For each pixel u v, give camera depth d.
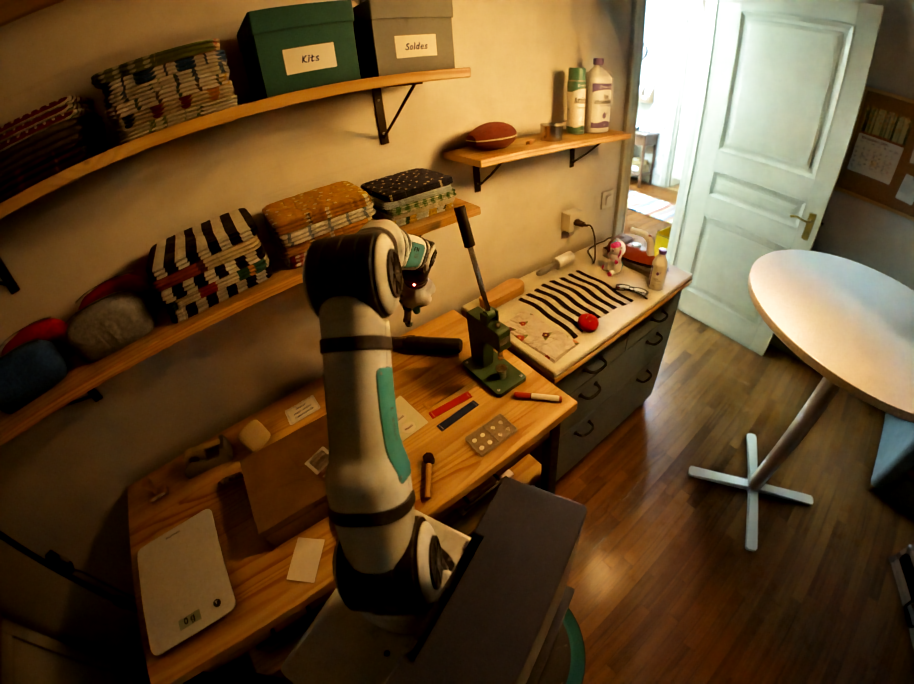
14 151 0.254
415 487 0.832
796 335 0.892
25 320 0.459
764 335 2.371
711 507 1.645
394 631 0.400
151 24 0.421
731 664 1.104
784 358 2.439
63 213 0.459
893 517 1.453
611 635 1.245
